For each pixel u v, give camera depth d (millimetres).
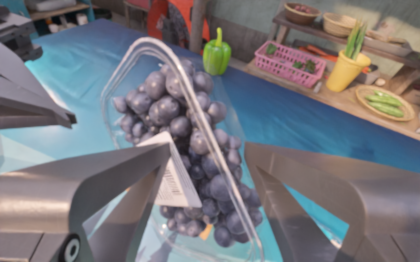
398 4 1694
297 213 78
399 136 570
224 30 2592
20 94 133
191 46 811
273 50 1320
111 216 77
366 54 2002
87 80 571
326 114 598
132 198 84
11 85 133
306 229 73
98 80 577
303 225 74
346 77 1129
